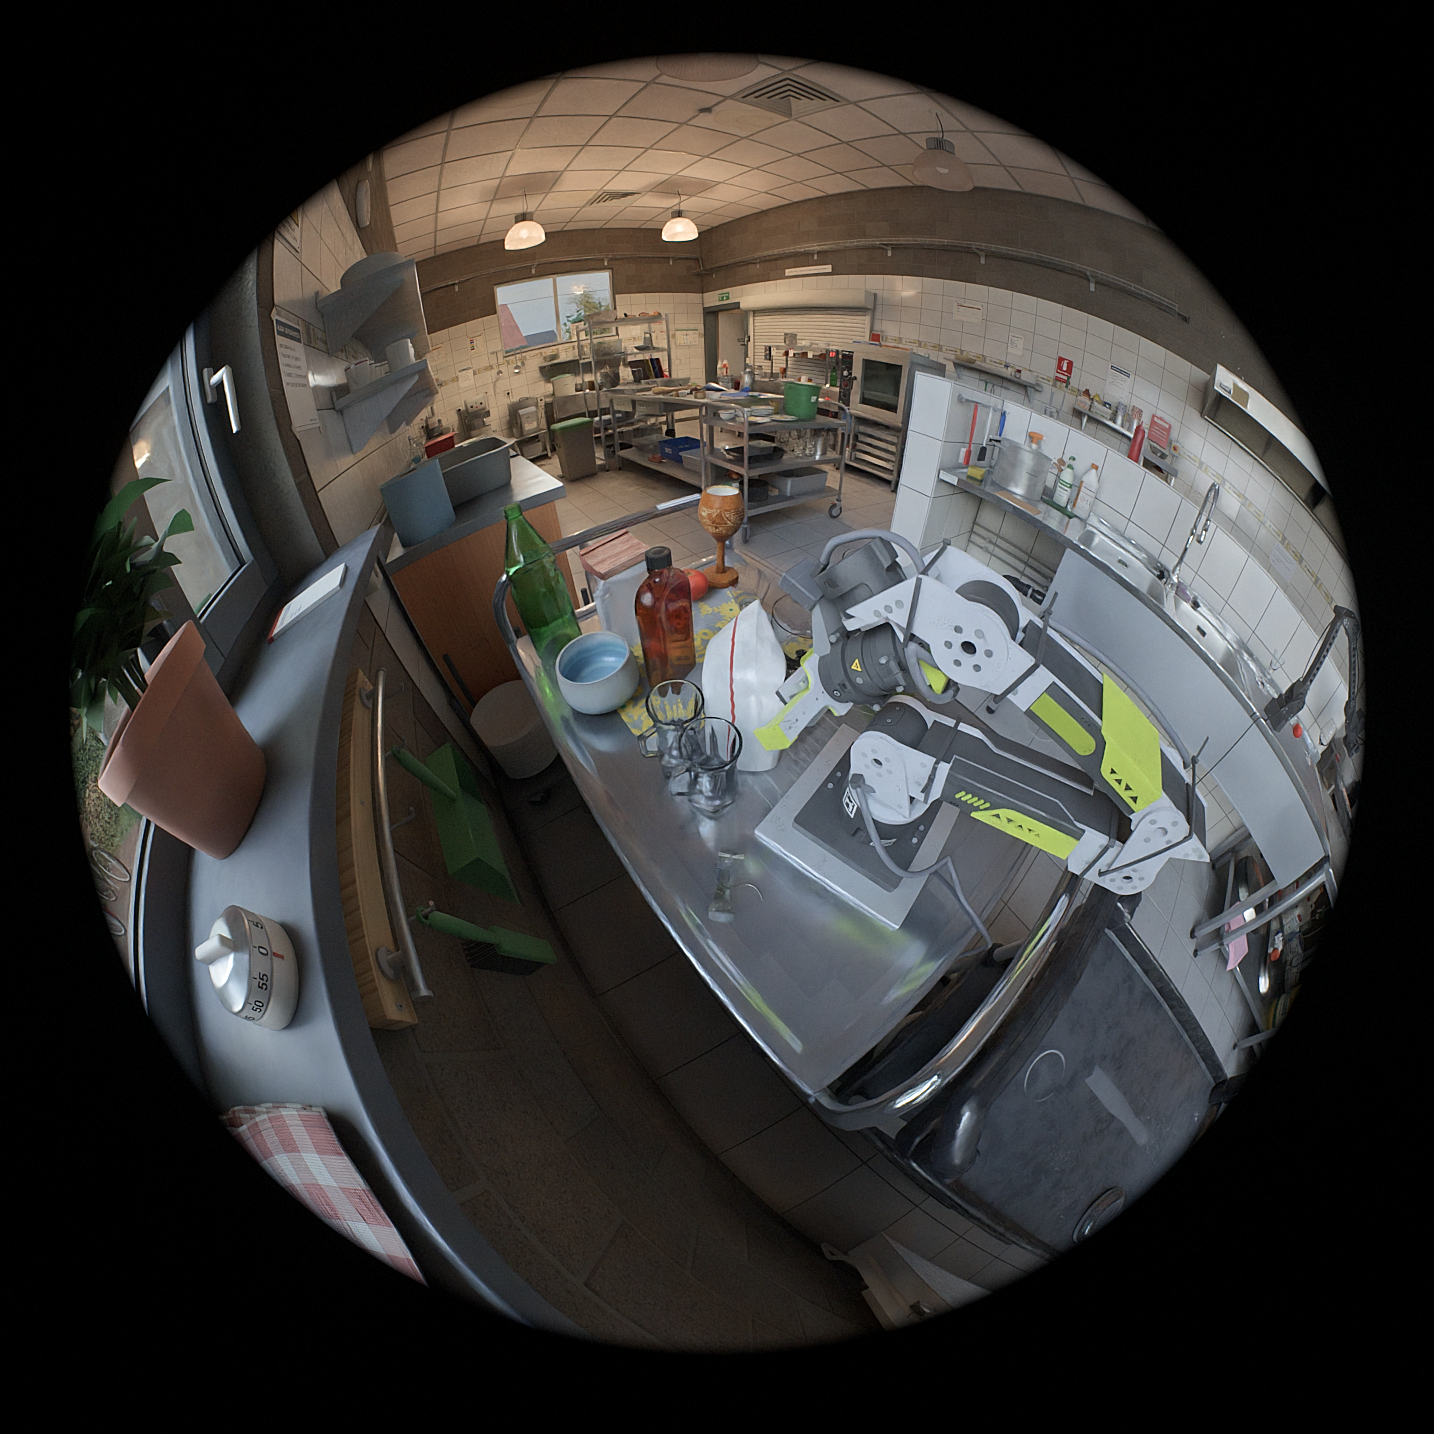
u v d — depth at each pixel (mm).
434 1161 107
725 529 678
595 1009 841
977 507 1618
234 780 134
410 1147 61
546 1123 290
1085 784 232
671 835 454
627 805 480
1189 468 1098
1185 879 828
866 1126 164
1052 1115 166
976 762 290
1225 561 556
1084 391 1568
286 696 236
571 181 1233
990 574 231
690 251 3528
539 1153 223
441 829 487
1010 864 388
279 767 183
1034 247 901
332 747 223
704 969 345
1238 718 474
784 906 395
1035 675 194
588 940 1037
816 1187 488
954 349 2383
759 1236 286
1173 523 743
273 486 317
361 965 212
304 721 214
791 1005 322
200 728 102
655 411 2727
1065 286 1007
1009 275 1344
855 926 374
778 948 364
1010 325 1746
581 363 3140
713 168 1332
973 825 438
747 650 474
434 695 1023
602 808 468
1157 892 854
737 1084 750
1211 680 566
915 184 1043
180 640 80
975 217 1031
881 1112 162
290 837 148
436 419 3416
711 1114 686
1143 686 840
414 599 929
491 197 1059
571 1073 464
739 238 3010
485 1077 276
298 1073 53
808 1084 257
